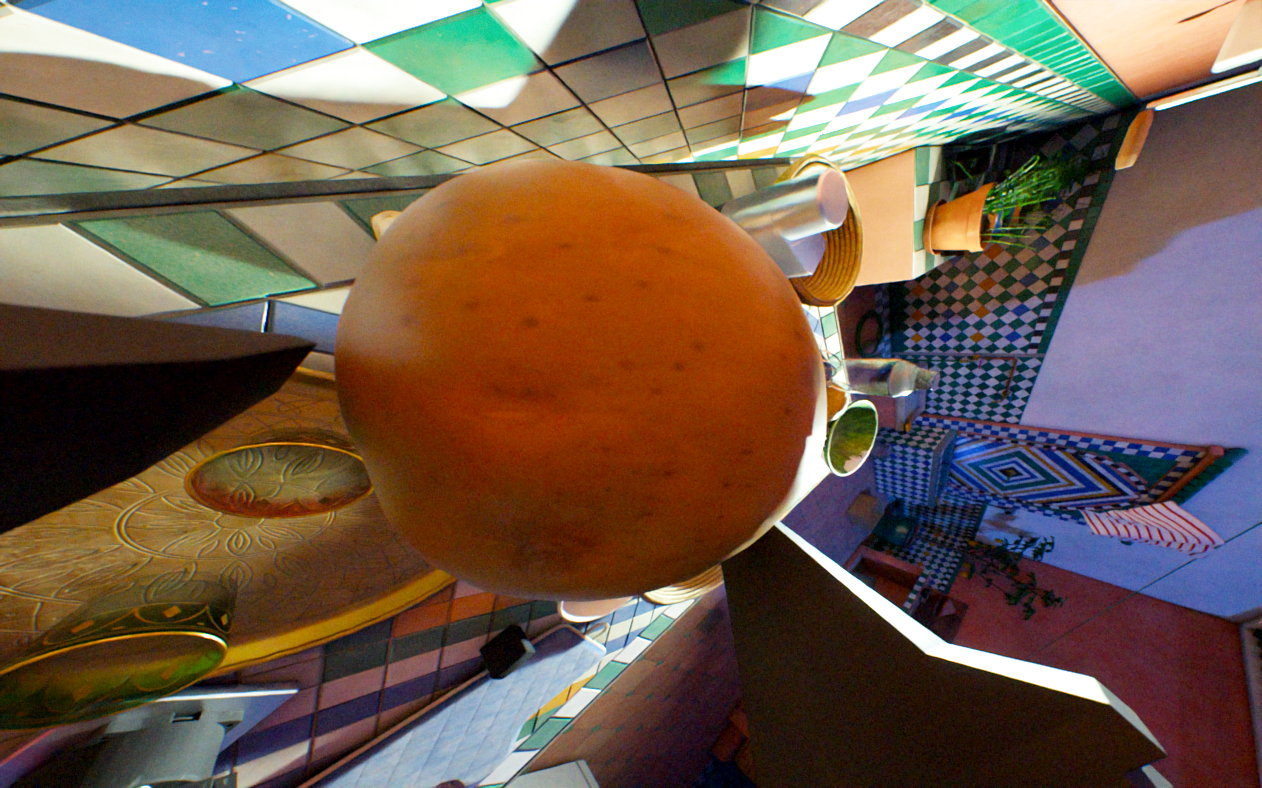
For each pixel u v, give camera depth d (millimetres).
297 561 234
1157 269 1509
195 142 199
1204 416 1843
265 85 171
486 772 382
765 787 55
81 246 154
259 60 157
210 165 224
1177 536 1155
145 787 166
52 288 153
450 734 337
